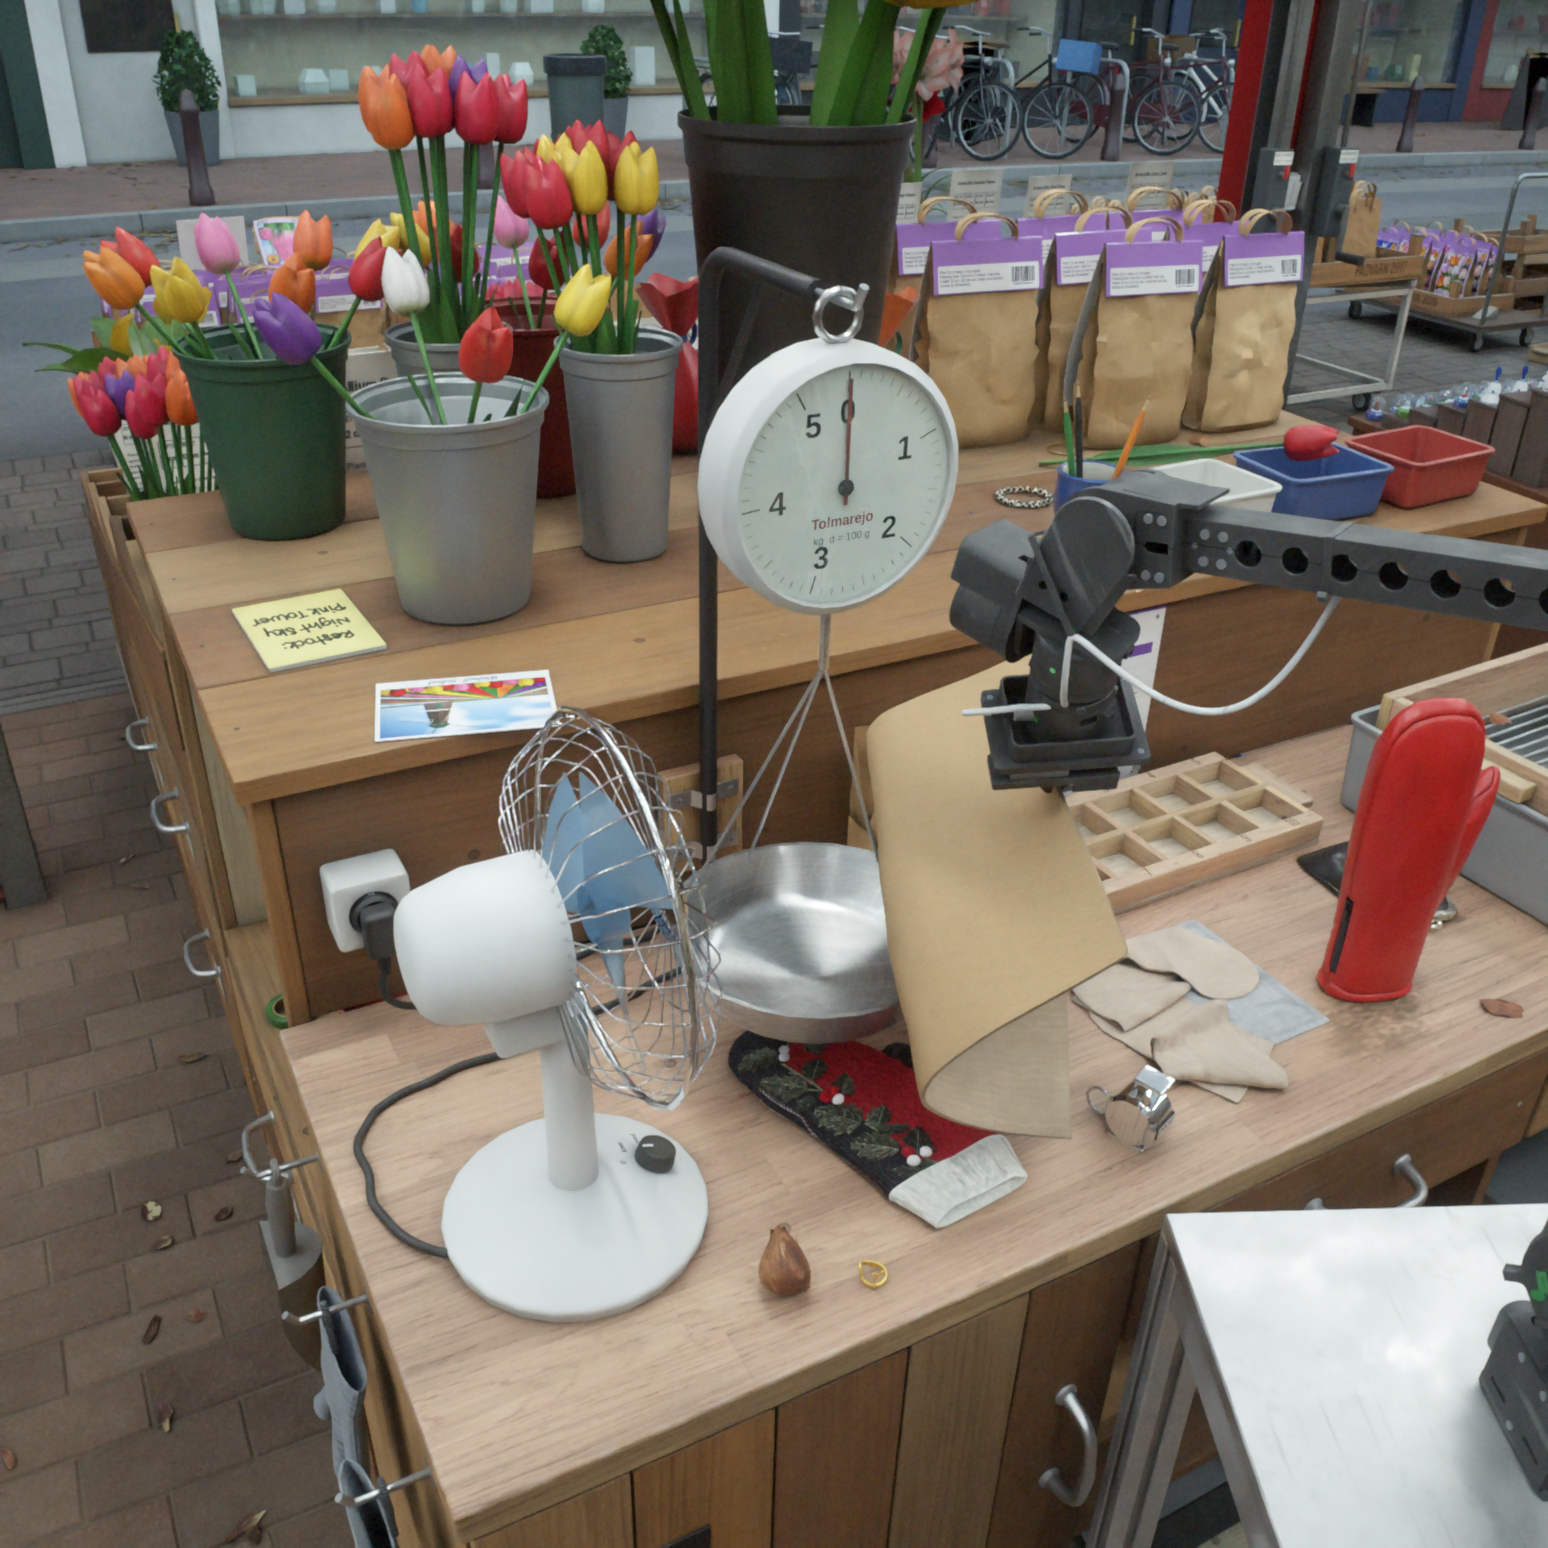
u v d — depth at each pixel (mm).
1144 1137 1099
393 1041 1203
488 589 1323
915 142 5365
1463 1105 1243
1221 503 1532
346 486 1679
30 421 5816
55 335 7125
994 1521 1176
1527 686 1632
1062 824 993
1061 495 1480
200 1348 1977
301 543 1516
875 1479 1049
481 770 1193
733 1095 1156
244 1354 1968
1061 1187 1076
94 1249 2119
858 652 1314
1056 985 936
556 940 858
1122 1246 1060
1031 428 1908
